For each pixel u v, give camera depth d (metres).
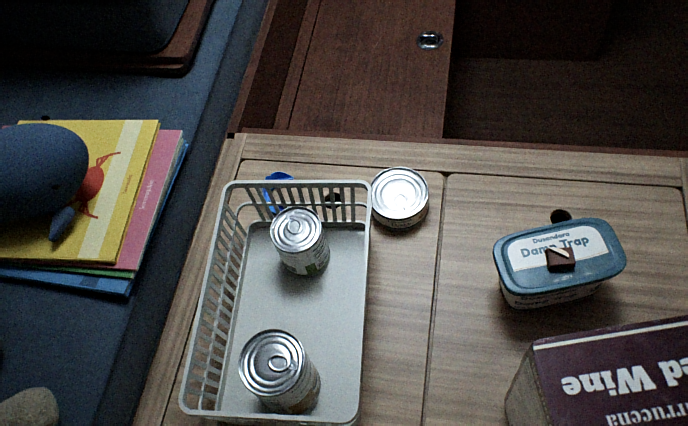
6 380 0.694
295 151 0.939
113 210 0.752
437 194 0.866
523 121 1.594
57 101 0.917
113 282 0.722
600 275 0.681
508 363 0.730
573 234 0.713
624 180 0.838
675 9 1.729
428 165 0.894
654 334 0.499
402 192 0.835
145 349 0.767
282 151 0.943
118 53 0.909
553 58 1.683
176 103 0.887
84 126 0.833
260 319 0.797
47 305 0.735
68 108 0.906
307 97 1.180
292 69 1.224
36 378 0.690
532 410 0.542
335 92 1.177
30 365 0.698
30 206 0.702
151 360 0.783
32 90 0.936
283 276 0.826
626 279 0.765
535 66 1.687
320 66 1.218
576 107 1.596
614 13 1.751
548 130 1.569
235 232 0.812
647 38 1.687
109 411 0.695
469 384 0.723
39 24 0.889
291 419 0.622
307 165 0.922
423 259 0.816
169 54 0.893
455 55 1.735
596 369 0.490
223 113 0.956
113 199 0.761
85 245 0.730
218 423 0.738
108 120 0.833
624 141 1.522
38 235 0.747
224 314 0.812
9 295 0.748
